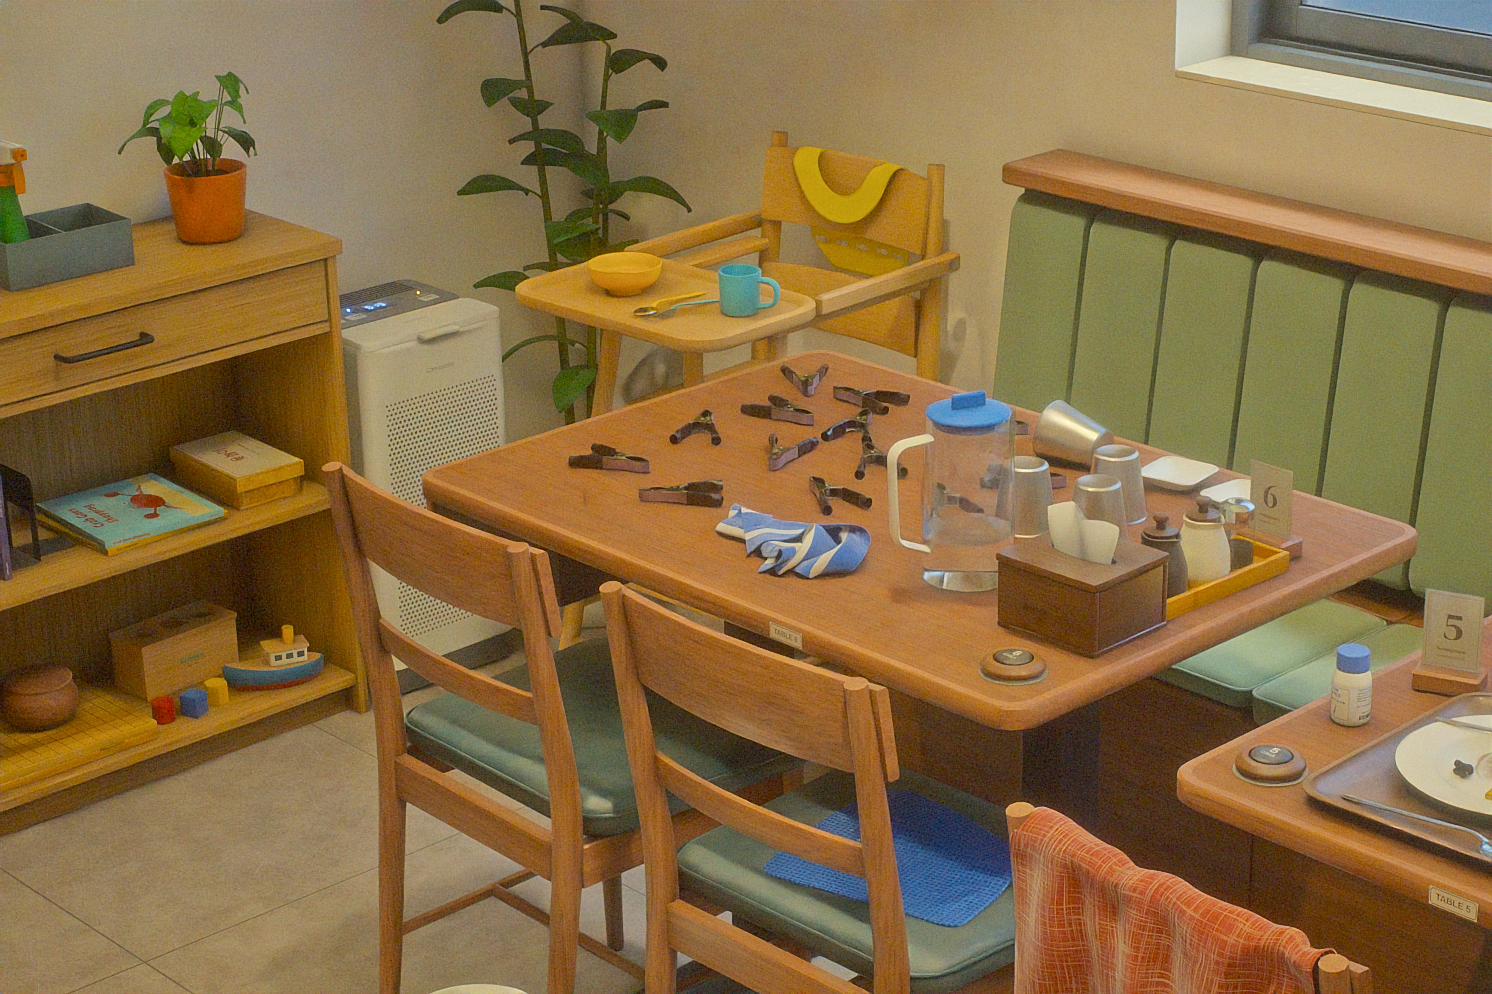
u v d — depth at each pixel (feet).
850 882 10.648
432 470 12.143
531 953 13.293
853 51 15.273
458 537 10.976
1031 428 12.449
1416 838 8.945
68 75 14.720
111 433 15.356
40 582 14.235
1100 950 8.506
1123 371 13.818
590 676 12.387
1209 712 12.540
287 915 13.674
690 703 10.231
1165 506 11.570
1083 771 11.336
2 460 14.959
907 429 12.473
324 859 14.181
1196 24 13.772
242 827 14.514
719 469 12.075
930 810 11.163
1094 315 13.903
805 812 11.196
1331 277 12.938
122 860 14.220
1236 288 13.298
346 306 15.778
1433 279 12.470
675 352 16.955
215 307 14.459
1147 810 12.958
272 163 15.663
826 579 10.957
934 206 14.664
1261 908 12.606
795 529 11.271
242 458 15.264
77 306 13.889
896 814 11.140
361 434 15.352
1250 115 13.492
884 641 10.414
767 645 12.451
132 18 14.885
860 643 10.403
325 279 14.888
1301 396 13.104
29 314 13.740
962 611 10.647
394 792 12.111
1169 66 13.766
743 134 16.057
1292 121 13.326
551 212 17.038
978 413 10.647
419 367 15.385
